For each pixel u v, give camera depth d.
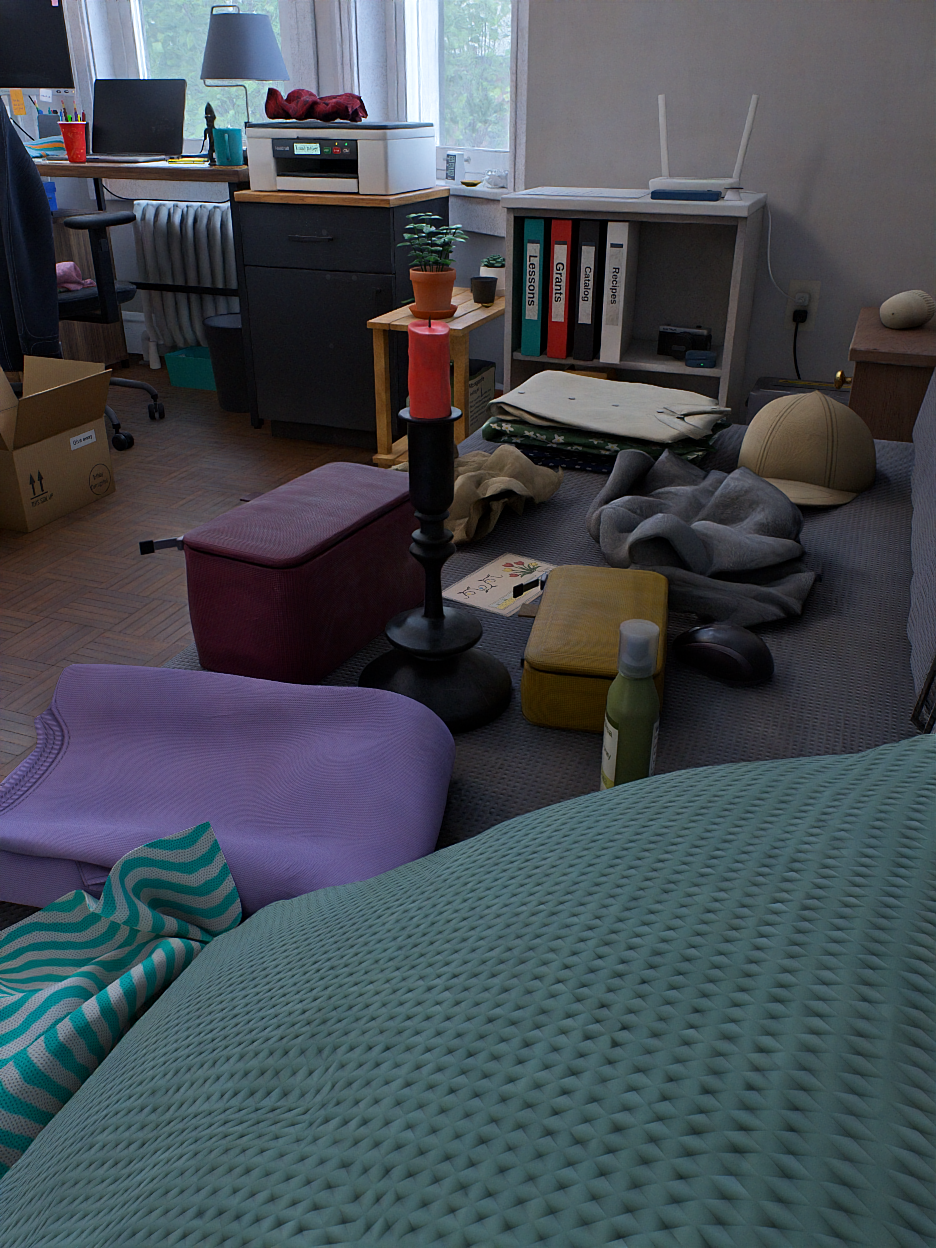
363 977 0.317
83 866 0.618
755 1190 0.205
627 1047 0.246
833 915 0.281
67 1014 0.526
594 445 1.383
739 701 0.871
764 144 2.281
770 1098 0.226
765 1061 0.235
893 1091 0.226
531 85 2.404
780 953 0.268
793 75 2.206
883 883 0.293
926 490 1.102
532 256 2.265
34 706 1.755
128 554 2.343
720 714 0.852
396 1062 0.267
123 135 3.362
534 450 1.426
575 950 0.286
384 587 0.954
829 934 0.273
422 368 0.739
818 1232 0.197
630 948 0.281
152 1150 0.285
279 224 2.796
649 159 2.379
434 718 0.741
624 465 1.170
